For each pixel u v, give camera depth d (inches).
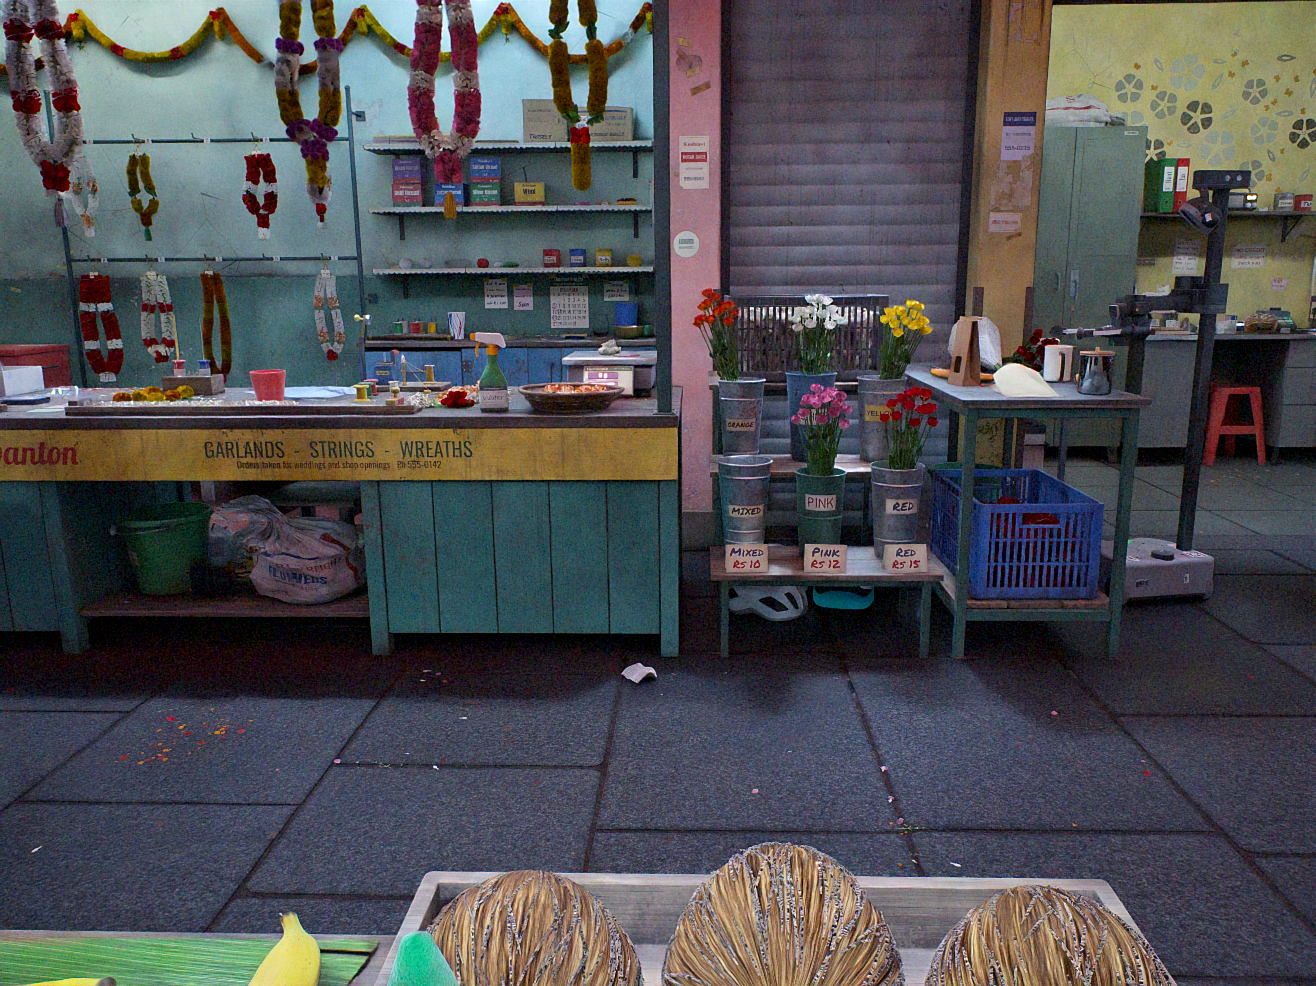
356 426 109.01
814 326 119.37
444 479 109.98
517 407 115.27
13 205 205.06
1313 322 232.45
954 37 147.78
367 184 201.93
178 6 195.94
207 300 198.36
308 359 209.83
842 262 155.07
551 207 192.75
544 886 16.21
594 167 199.83
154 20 196.63
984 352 135.05
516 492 110.97
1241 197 229.70
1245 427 225.82
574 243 203.08
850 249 154.59
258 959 20.37
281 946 19.08
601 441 108.52
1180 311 129.84
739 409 124.65
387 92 198.08
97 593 121.10
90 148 202.18
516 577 113.06
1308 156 231.98
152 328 200.81
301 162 201.44
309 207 203.25
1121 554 110.05
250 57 195.79
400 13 194.91
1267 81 228.86
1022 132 144.03
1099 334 120.82
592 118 101.21
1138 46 228.17
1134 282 237.74
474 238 203.51
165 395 120.58
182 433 109.83
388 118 199.11
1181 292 129.45
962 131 150.37
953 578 122.04
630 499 110.73
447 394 115.19
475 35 99.75
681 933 16.55
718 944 15.71
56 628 116.16
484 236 203.36
